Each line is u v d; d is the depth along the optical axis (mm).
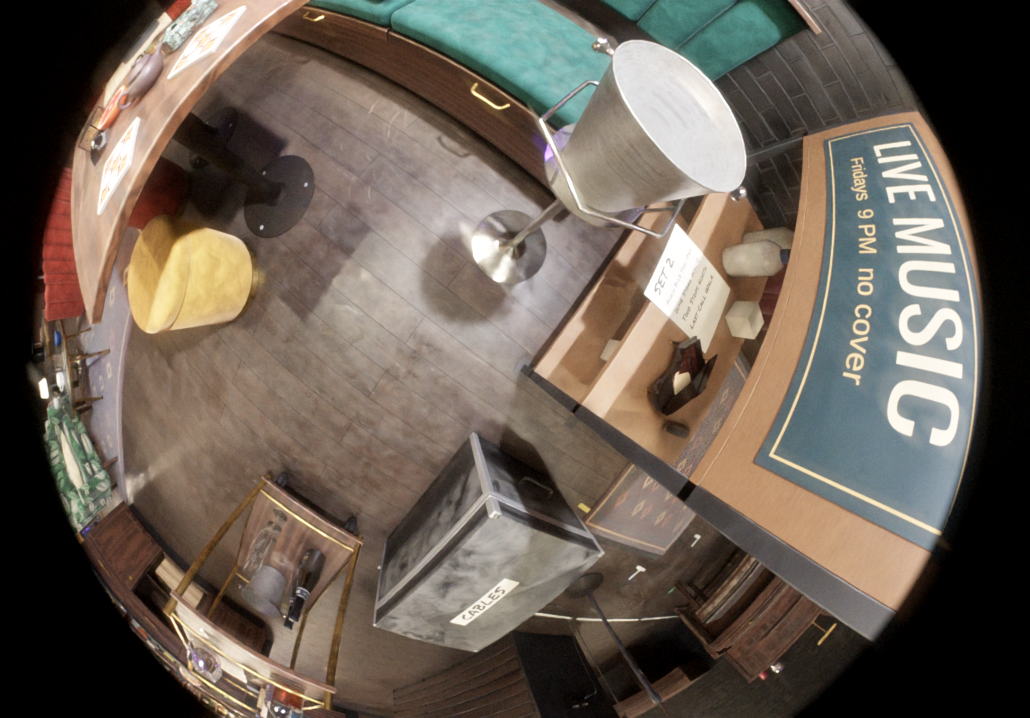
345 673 1026
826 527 107
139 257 309
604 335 979
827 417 169
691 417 693
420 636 595
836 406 163
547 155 368
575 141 302
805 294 262
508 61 483
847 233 204
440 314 969
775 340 285
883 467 76
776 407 239
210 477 779
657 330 631
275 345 842
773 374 265
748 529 184
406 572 675
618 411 630
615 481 1209
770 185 722
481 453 887
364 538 982
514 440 1076
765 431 237
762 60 337
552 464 1125
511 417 1063
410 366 964
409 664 1126
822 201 264
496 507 610
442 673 1166
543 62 500
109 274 126
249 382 823
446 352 987
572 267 1054
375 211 880
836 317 201
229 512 809
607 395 618
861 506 82
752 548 165
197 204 664
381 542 1001
